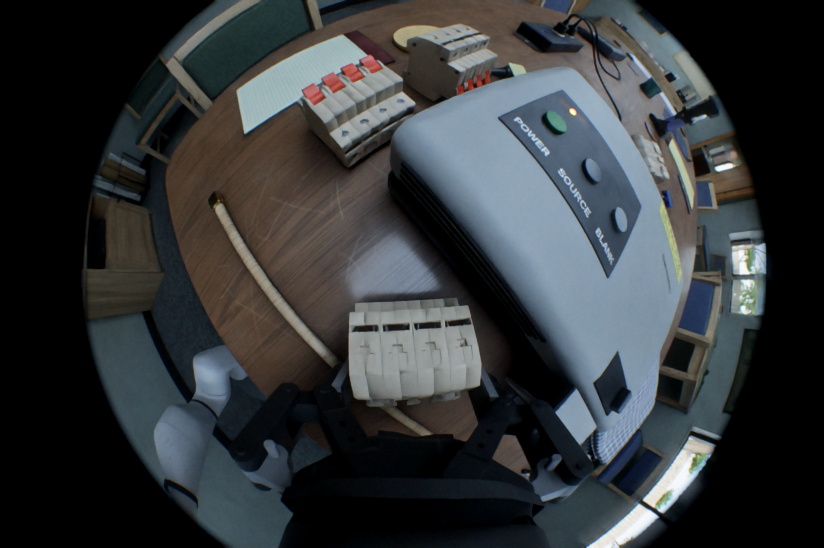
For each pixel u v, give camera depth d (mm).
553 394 131
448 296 201
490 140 98
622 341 111
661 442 544
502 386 207
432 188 105
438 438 75
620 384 112
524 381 211
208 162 163
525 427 88
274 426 59
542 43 220
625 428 172
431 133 94
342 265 189
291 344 180
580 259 104
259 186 177
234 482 461
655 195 126
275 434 58
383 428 189
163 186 689
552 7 460
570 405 109
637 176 120
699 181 562
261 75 167
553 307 103
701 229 1018
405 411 193
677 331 457
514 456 210
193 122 720
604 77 275
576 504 710
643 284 116
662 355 274
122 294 315
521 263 101
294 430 78
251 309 174
